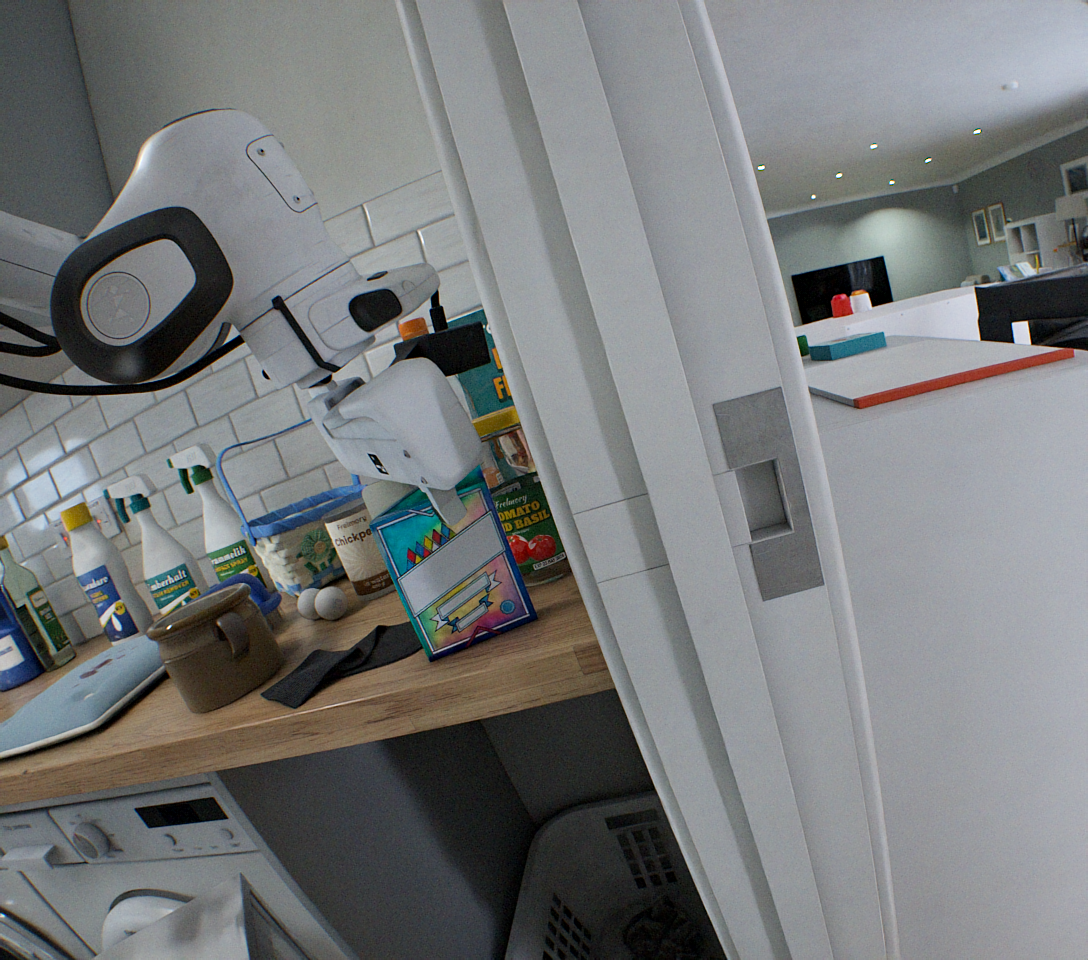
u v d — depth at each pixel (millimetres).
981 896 626
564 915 1100
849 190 7624
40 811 570
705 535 313
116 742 486
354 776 744
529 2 219
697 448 297
